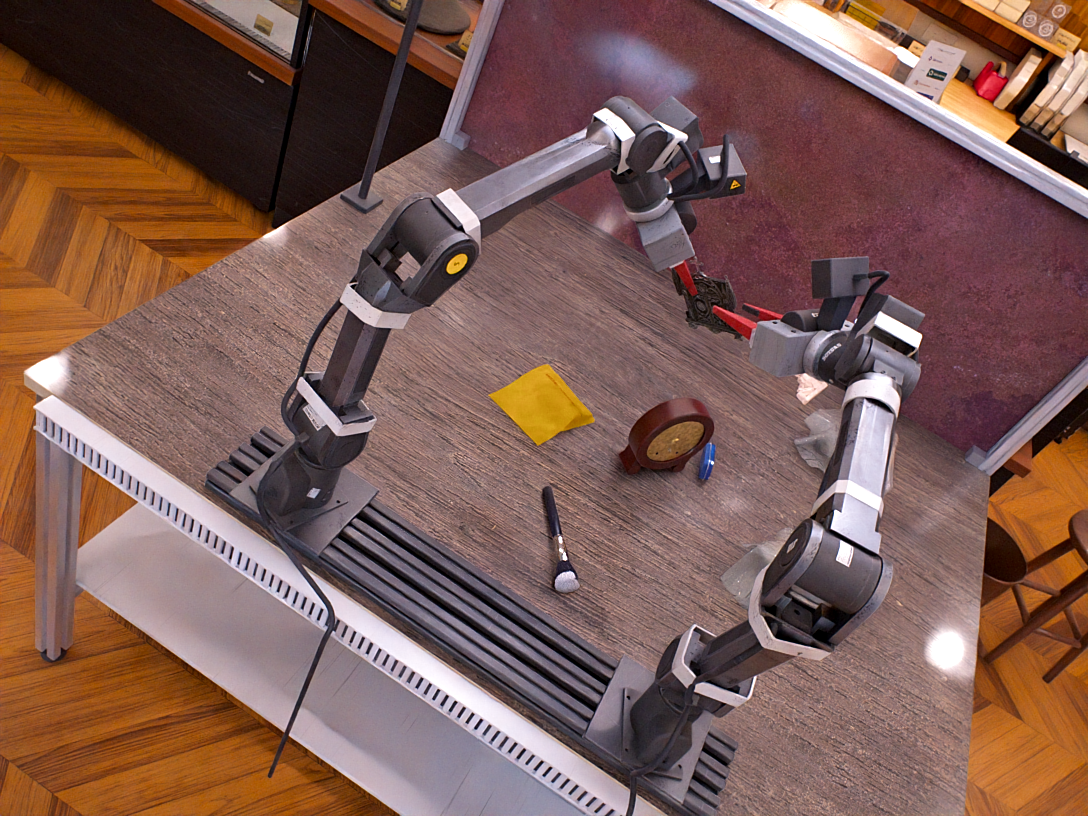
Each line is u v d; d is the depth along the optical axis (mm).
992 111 3452
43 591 1537
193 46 2556
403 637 1136
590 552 1341
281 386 1346
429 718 1617
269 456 1234
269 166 2662
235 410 1284
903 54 3277
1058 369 1744
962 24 3560
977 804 2233
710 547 1439
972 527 1733
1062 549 2504
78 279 2356
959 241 1703
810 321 1109
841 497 850
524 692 1111
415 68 2300
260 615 1636
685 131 1098
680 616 1318
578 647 1185
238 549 1139
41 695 1635
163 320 1352
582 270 1861
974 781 2280
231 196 2822
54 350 2172
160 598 1590
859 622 818
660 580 1352
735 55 1704
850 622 821
